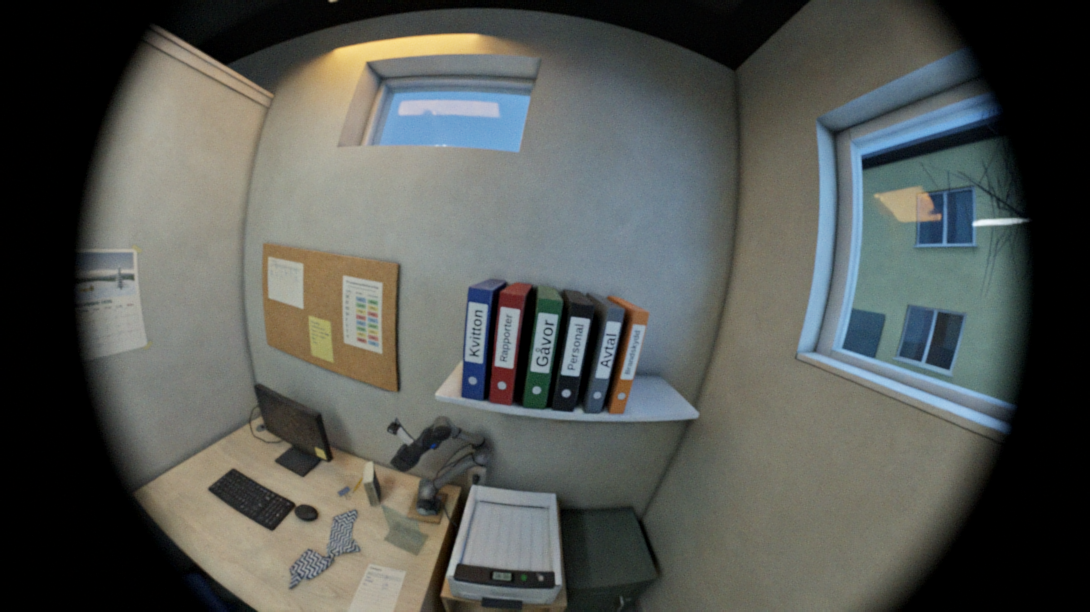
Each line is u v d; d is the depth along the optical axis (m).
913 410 0.158
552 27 0.653
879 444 0.198
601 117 0.708
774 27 0.444
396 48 0.620
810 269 0.456
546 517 0.641
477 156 0.700
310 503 0.477
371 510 0.571
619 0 0.644
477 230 0.727
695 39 0.680
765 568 0.284
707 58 0.693
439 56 0.653
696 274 0.784
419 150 0.684
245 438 0.546
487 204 0.720
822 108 0.370
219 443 0.439
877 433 0.209
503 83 0.795
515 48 0.658
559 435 0.821
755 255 0.672
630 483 0.878
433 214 0.712
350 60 0.606
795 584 0.197
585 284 0.764
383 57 0.620
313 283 0.687
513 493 0.710
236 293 0.635
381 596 0.302
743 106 0.692
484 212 0.722
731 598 0.305
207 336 0.486
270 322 0.685
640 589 0.528
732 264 0.787
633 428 0.838
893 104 0.212
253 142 0.579
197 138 0.334
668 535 0.688
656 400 0.627
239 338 0.649
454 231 0.722
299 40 0.550
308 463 0.622
